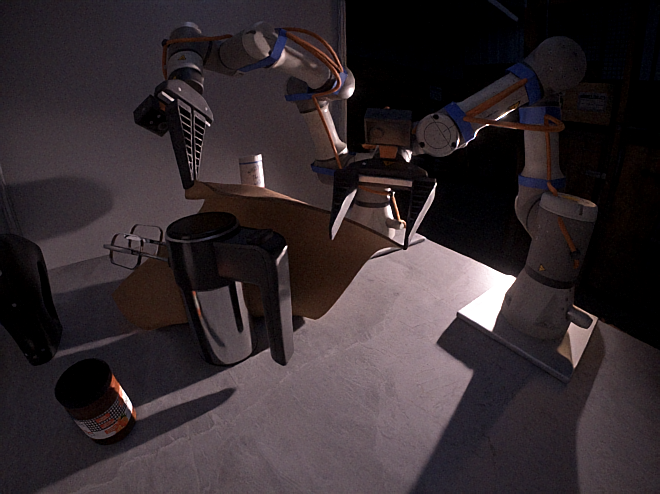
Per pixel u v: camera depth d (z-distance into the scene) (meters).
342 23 0.764
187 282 0.292
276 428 0.264
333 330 0.419
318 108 0.584
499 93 0.294
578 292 1.736
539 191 0.395
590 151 1.520
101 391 0.204
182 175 0.355
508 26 4.185
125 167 0.627
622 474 0.156
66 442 0.203
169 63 0.372
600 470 0.167
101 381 0.209
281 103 0.796
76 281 0.528
